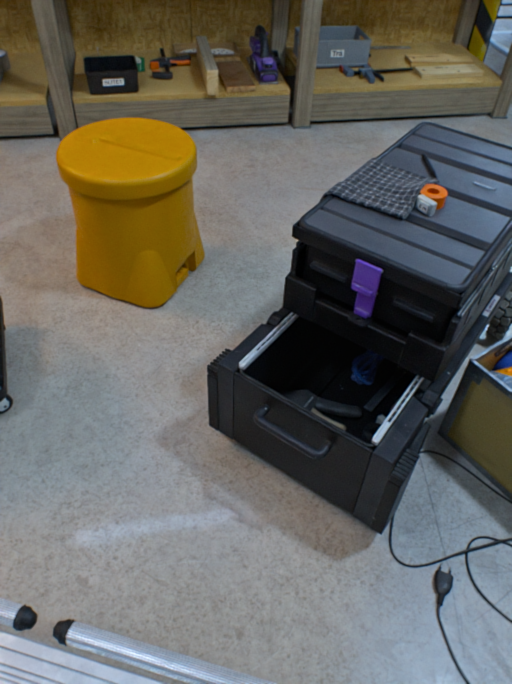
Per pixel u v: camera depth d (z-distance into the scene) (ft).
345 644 3.311
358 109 8.180
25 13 8.052
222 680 2.863
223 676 2.875
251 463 4.156
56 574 3.534
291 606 3.451
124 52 8.563
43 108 7.337
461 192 3.800
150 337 5.037
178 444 4.249
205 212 6.498
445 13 9.166
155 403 4.515
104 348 4.921
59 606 3.400
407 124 8.372
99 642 2.963
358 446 3.250
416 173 3.960
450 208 3.650
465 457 4.248
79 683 2.912
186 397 4.570
